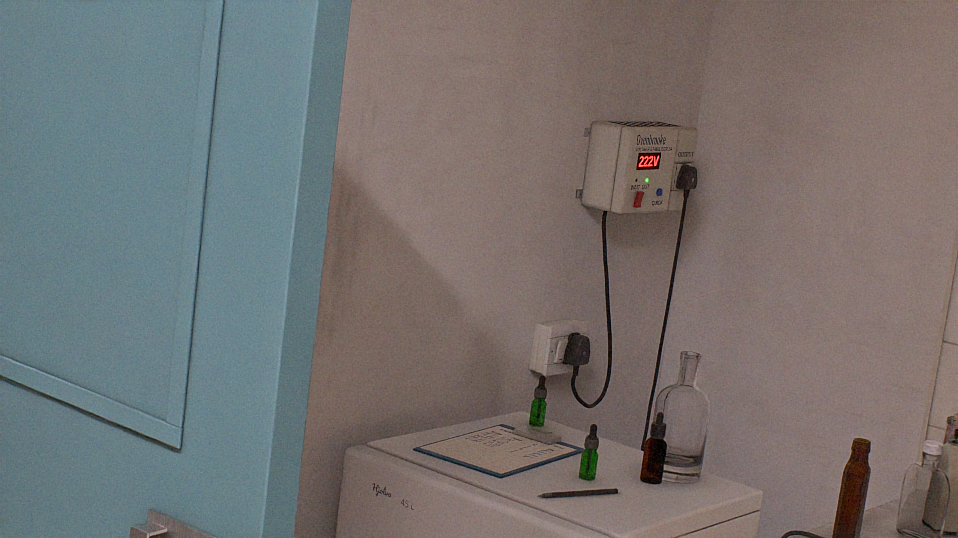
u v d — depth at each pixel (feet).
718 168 10.869
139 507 4.872
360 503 8.557
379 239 8.905
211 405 4.658
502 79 9.392
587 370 10.583
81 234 4.962
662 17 10.416
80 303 4.983
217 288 4.615
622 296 10.706
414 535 8.345
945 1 9.863
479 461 8.587
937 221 9.974
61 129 4.991
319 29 4.349
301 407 4.584
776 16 10.548
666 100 10.631
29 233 5.114
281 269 4.459
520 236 9.799
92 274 4.941
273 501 4.576
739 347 10.850
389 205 8.910
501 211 9.622
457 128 9.192
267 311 4.501
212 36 4.551
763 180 10.673
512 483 8.353
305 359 4.557
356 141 8.627
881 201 10.186
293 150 4.407
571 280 10.262
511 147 9.572
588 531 7.793
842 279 10.376
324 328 8.730
